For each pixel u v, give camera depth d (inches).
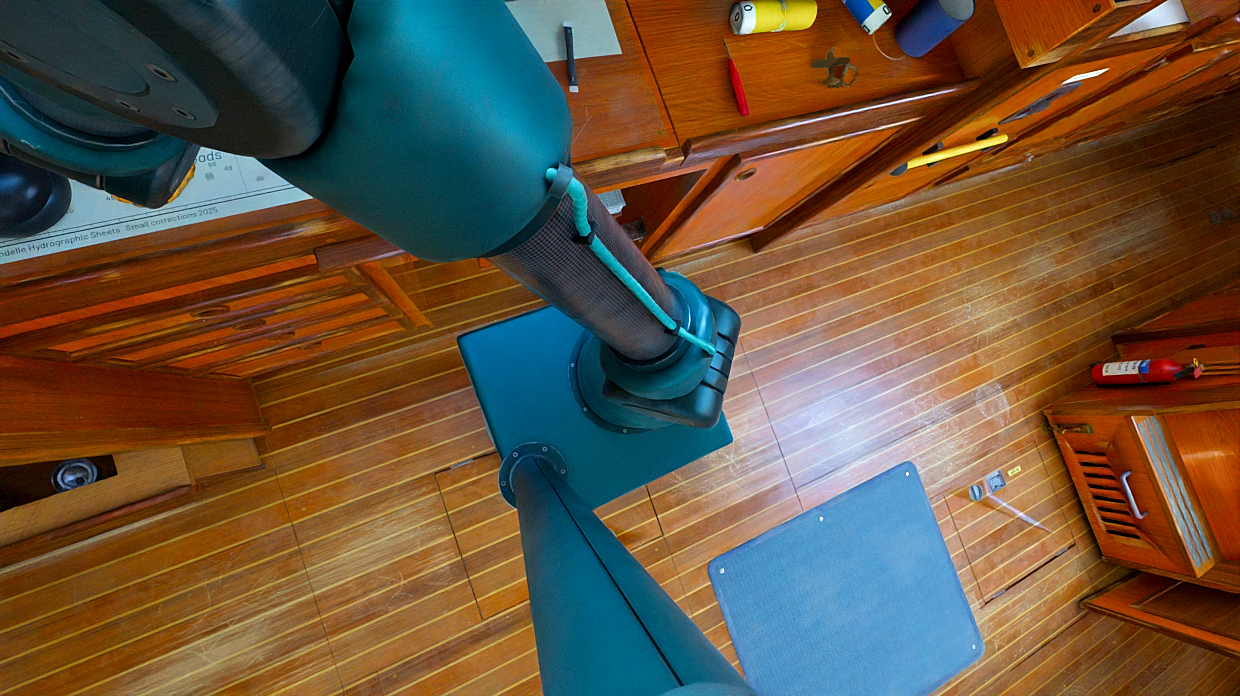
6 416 24.07
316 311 33.39
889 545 65.72
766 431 63.68
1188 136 96.54
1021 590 70.33
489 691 51.14
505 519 54.01
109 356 27.81
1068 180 85.68
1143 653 74.40
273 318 31.82
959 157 55.51
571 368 26.47
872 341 70.04
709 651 4.84
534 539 10.51
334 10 4.73
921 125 39.67
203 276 22.48
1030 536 72.18
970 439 71.95
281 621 47.45
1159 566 67.94
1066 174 85.77
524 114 6.75
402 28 5.07
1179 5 41.47
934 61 35.20
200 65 4.08
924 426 70.19
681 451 27.44
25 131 9.31
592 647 5.12
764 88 30.97
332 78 4.95
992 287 77.44
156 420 34.30
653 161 27.59
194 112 4.87
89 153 9.95
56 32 4.04
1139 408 64.41
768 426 63.86
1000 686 67.09
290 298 29.17
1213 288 88.06
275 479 49.03
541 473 18.27
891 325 71.31
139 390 33.65
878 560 64.96
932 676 64.49
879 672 62.63
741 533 60.76
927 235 75.57
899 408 69.54
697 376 16.54
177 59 4.09
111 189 11.53
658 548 57.85
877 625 63.53
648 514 58.16
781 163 37.24
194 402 39.25
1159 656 75.12
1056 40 27.54
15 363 25.45
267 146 5.35
